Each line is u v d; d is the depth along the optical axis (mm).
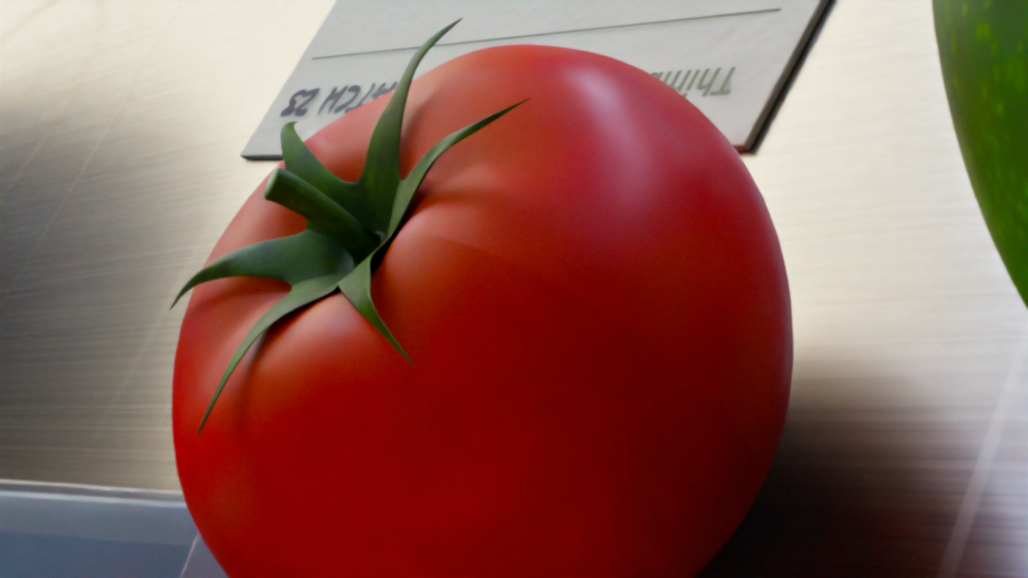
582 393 142
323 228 158
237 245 168
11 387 316
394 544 145
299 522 147
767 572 165
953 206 176
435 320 144
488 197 149
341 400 146
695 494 148
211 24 350
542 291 143
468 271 145
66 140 371
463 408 142
